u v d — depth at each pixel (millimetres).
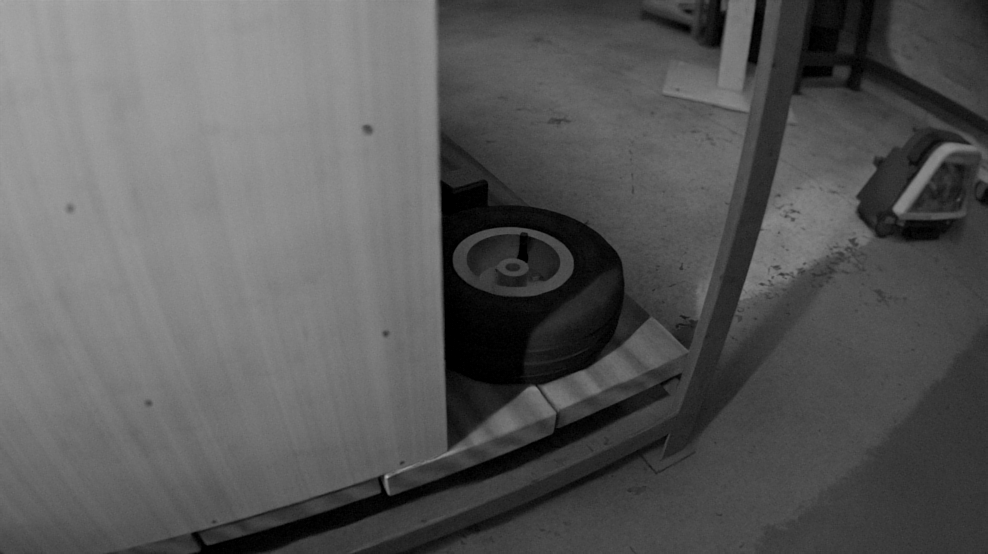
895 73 2112
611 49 2464
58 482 395
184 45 288
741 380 865
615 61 2296
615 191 1355
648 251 1154
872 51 2252
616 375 687
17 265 298
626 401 838
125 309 355
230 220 362
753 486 703
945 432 733
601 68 2195
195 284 373
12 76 241
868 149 1717
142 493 445
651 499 700
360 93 357
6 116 251
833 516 646
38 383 345
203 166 334
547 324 627
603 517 682
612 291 675
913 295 1039
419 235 437
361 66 347
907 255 1169
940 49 1880
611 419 812
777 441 762
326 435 507
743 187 506
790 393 836
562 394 664
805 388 843
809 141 1712
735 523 659
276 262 394
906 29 2018
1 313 306
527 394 664
